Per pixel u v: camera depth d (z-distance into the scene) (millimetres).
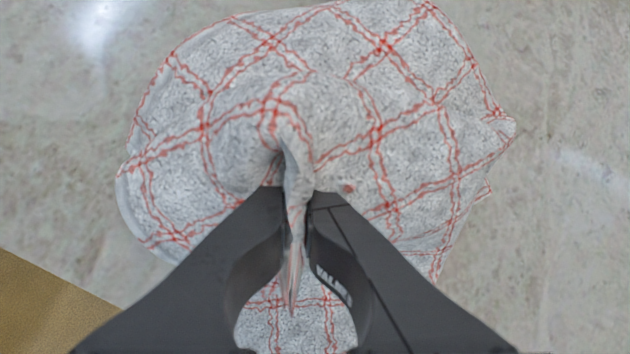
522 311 215
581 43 240
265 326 193
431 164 131
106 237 192
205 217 125
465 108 157
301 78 104
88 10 204
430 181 134
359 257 91
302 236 114
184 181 120
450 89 148
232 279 87
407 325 75
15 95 195
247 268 95
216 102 113
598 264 224
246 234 96
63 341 829
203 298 77
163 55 206
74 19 203
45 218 189
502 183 222
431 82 143
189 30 210
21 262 838
